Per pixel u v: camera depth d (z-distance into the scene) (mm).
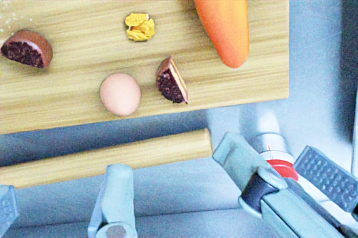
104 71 380
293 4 347
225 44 295
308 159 219
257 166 165
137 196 541
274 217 142
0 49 338
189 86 385
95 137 471
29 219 594
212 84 381
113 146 460
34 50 337
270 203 145
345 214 493
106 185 152
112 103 343
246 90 383
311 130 441
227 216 532
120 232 123
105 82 355
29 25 352
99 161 452
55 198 556
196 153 427
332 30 360
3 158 507
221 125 445
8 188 173
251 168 166
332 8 347
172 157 433
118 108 342
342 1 342
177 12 335
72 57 372
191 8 331
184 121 445
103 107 410
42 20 348
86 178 523
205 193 526
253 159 171
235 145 186
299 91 407
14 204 177
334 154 463
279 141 435
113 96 341
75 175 465
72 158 465
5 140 485
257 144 437
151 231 540
